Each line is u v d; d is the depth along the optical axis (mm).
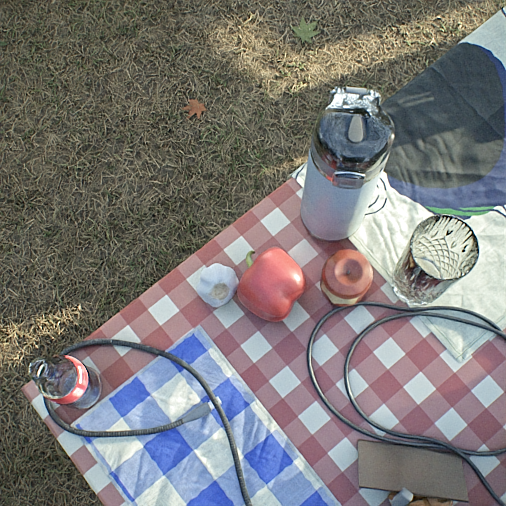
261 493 860
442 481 831
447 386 894
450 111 994
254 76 2008
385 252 940
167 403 888
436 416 884
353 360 903
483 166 972
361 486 815
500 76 1008
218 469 867
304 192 861
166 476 866
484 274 931
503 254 938
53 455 1740
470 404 888
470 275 931
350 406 888
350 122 712
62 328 1822
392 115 991
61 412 888
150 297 926
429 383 895
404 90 1004
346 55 2032
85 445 876
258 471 867
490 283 928
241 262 938
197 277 933
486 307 920
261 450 873
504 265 934
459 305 920
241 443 876
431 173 969
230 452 873
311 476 865
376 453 858
